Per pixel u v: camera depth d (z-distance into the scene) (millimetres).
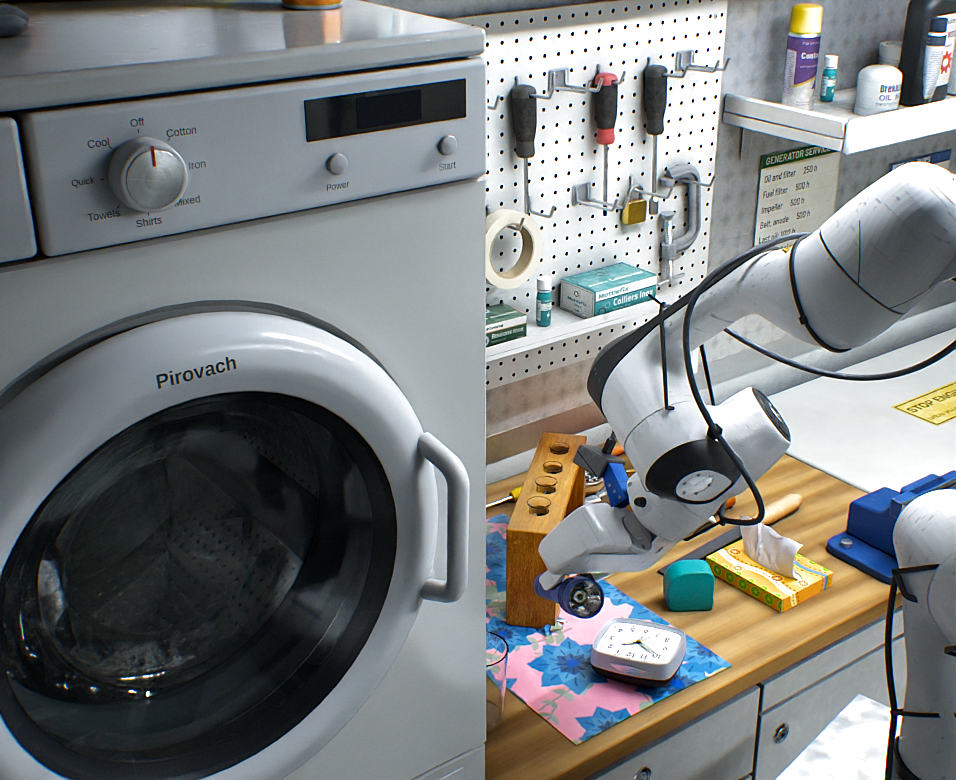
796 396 2411
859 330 1160
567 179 1938
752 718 1701
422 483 1113
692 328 1288
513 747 1500
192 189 939
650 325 1311
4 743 950
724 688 1614
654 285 2003
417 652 1245
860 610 1763
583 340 2073
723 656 1663
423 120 1042
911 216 1108
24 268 887
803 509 2012
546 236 1949
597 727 1531
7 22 970
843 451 2207
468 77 1056
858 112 2108
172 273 955
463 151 1077
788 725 1763
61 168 876
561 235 1968
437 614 1245
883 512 1852
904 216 1110
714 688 1604
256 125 953
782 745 1771
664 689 1598
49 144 866
